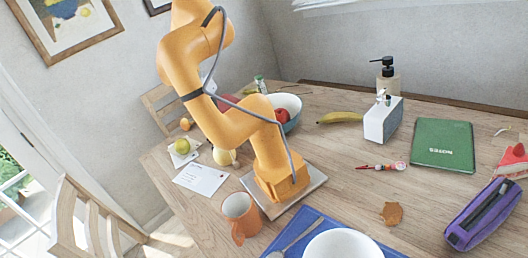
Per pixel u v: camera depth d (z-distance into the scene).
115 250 0.706
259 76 1.119
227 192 0.702
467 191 0.445
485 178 0.450
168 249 0.937
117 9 1.187
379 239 0.441
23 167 1.056
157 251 0.943
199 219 0.645
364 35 1.321
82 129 1.214
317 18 1.496
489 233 0.342
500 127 0.539
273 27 1.848
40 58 1.008
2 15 0.862
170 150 1.024
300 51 1.785
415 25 1.074
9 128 0.980
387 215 0.469
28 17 0.926
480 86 0.983
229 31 0.460
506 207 0.345
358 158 0.644
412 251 0.397
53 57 1.035
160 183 0.850
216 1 1.557
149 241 1.003
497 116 0.573
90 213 0.742
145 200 1.557
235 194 0.566
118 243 0.775
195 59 0.423
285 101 0.964
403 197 0.497
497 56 0.863
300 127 0.863
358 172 0.603
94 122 1.248
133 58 1.309
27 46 0.959
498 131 0.524
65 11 1.023
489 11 0.802
